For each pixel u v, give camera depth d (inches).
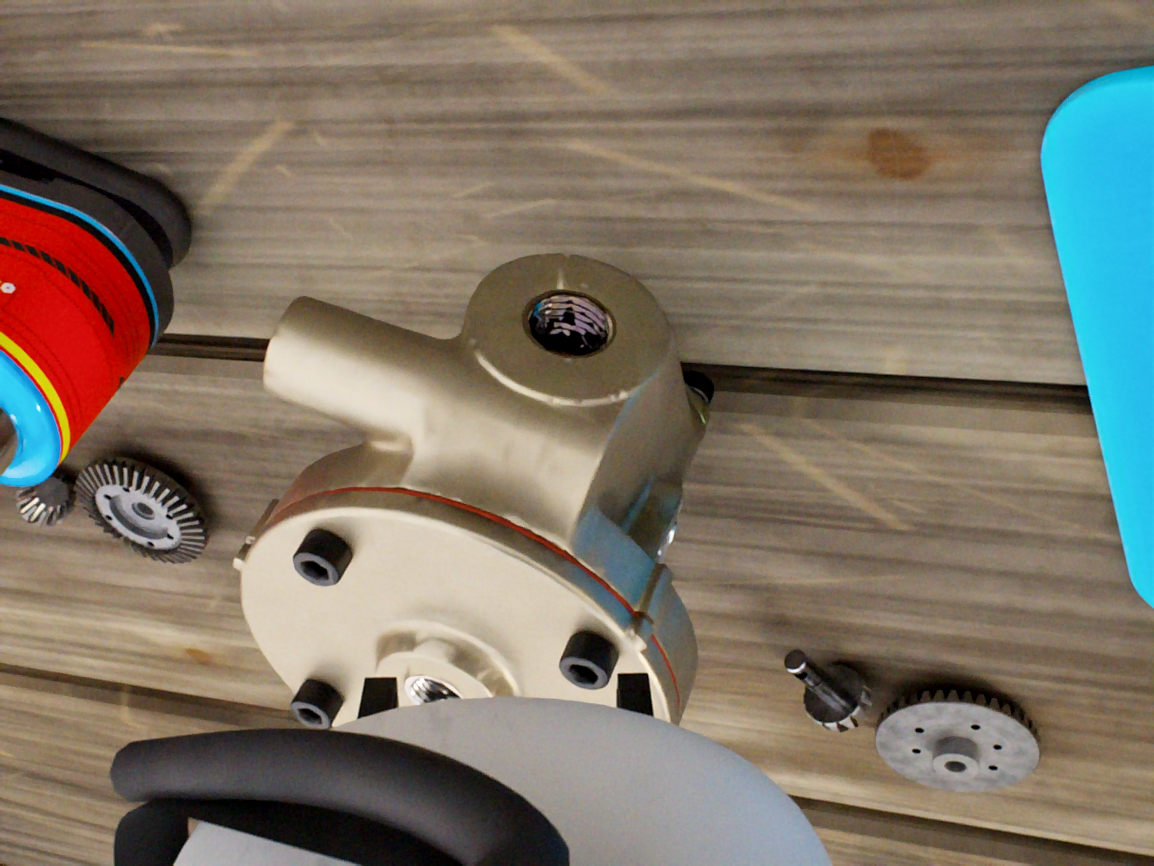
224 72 11.07
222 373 13.55
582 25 9.78
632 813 5.88
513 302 9.37
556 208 10.91
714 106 9.88
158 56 11.17
